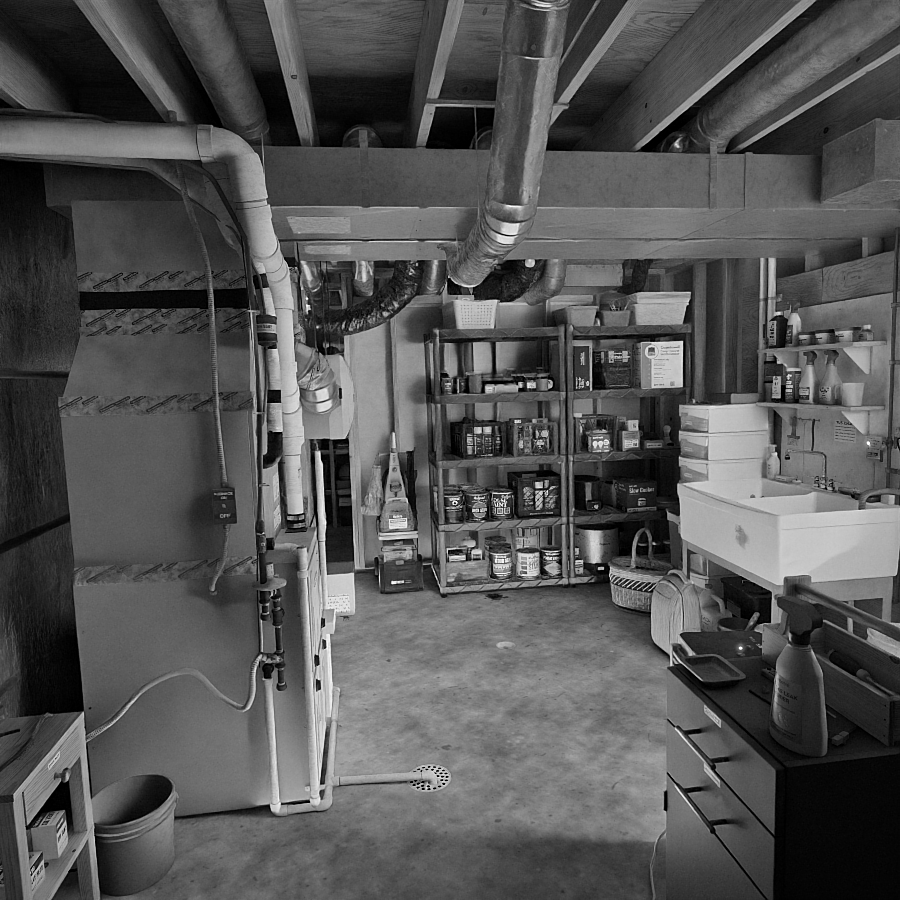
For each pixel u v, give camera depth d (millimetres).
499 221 1846
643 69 2275
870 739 1148
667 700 1467
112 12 1510
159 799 2083
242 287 2150
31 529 2123
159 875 1935
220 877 1945
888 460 2957
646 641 3556
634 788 2300
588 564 4626
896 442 2866
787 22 1560
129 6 1631
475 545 4769
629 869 1925
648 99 2243
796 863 1096
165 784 2068
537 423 4377
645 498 4524
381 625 3912
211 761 2192
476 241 2098
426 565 5067
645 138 2302
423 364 5002
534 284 4779
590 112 2634
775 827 1087
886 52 1731
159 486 2085
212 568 2128
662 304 4398
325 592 3013
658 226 2686
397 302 4471
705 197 2414
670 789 1472
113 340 2100
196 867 1989
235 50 1703
